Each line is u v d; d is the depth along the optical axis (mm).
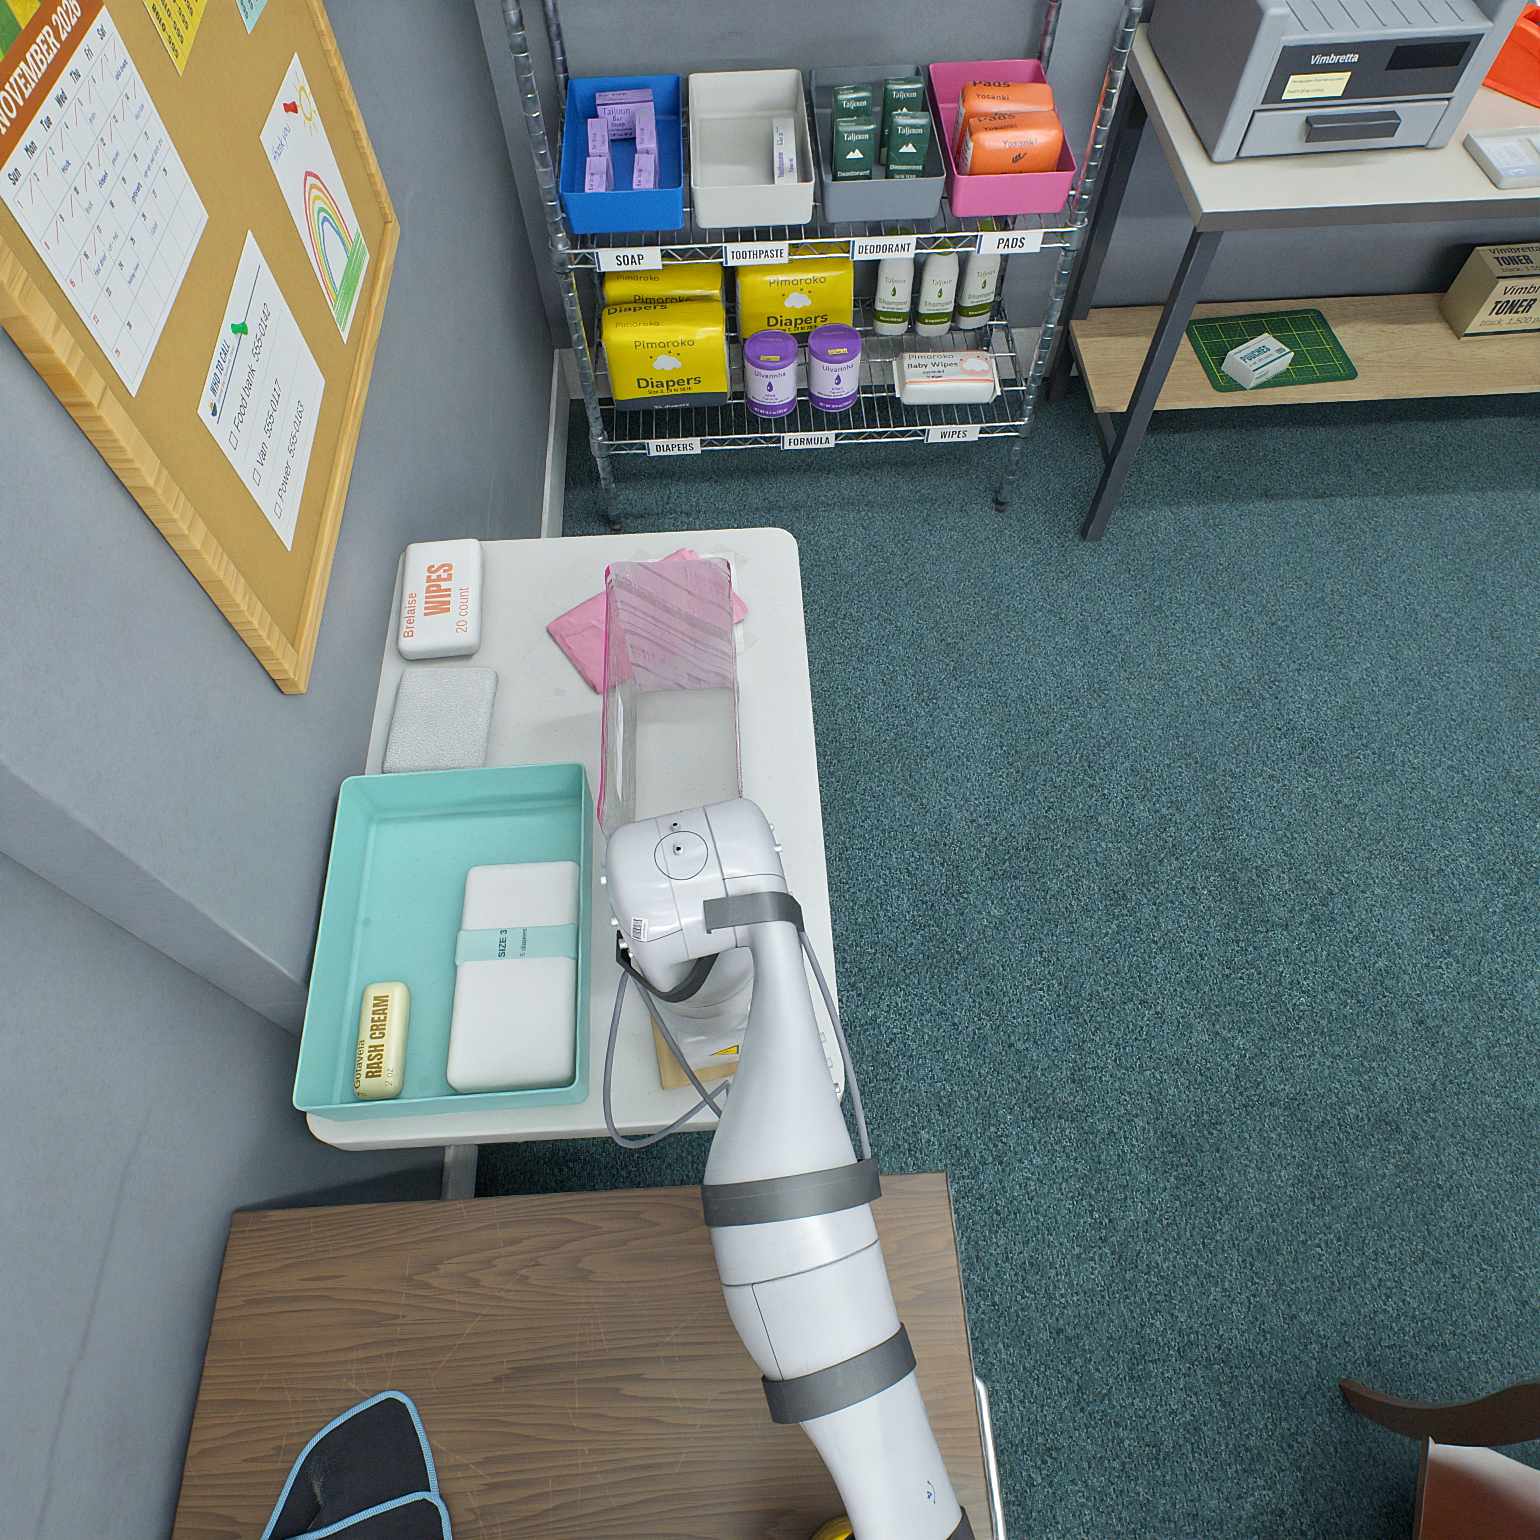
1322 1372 1391
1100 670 1964
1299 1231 1477
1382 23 1370
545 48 1729
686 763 1020
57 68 579
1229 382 2034
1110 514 2052
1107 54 1783
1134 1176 1516
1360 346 2085
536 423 1999
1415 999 1642
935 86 1745
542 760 1024
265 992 869
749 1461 726
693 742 1032
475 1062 833
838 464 2241
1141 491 2191
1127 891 1739
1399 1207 1491
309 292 916
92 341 600
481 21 1689
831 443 1963
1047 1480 1335
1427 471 2209
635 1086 865
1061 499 2182
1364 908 1719
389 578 1120
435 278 1357
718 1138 574
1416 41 1377
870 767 1865
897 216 1609
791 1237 532
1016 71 1731
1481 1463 1203
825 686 1954
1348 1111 1558
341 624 980
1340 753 1867
